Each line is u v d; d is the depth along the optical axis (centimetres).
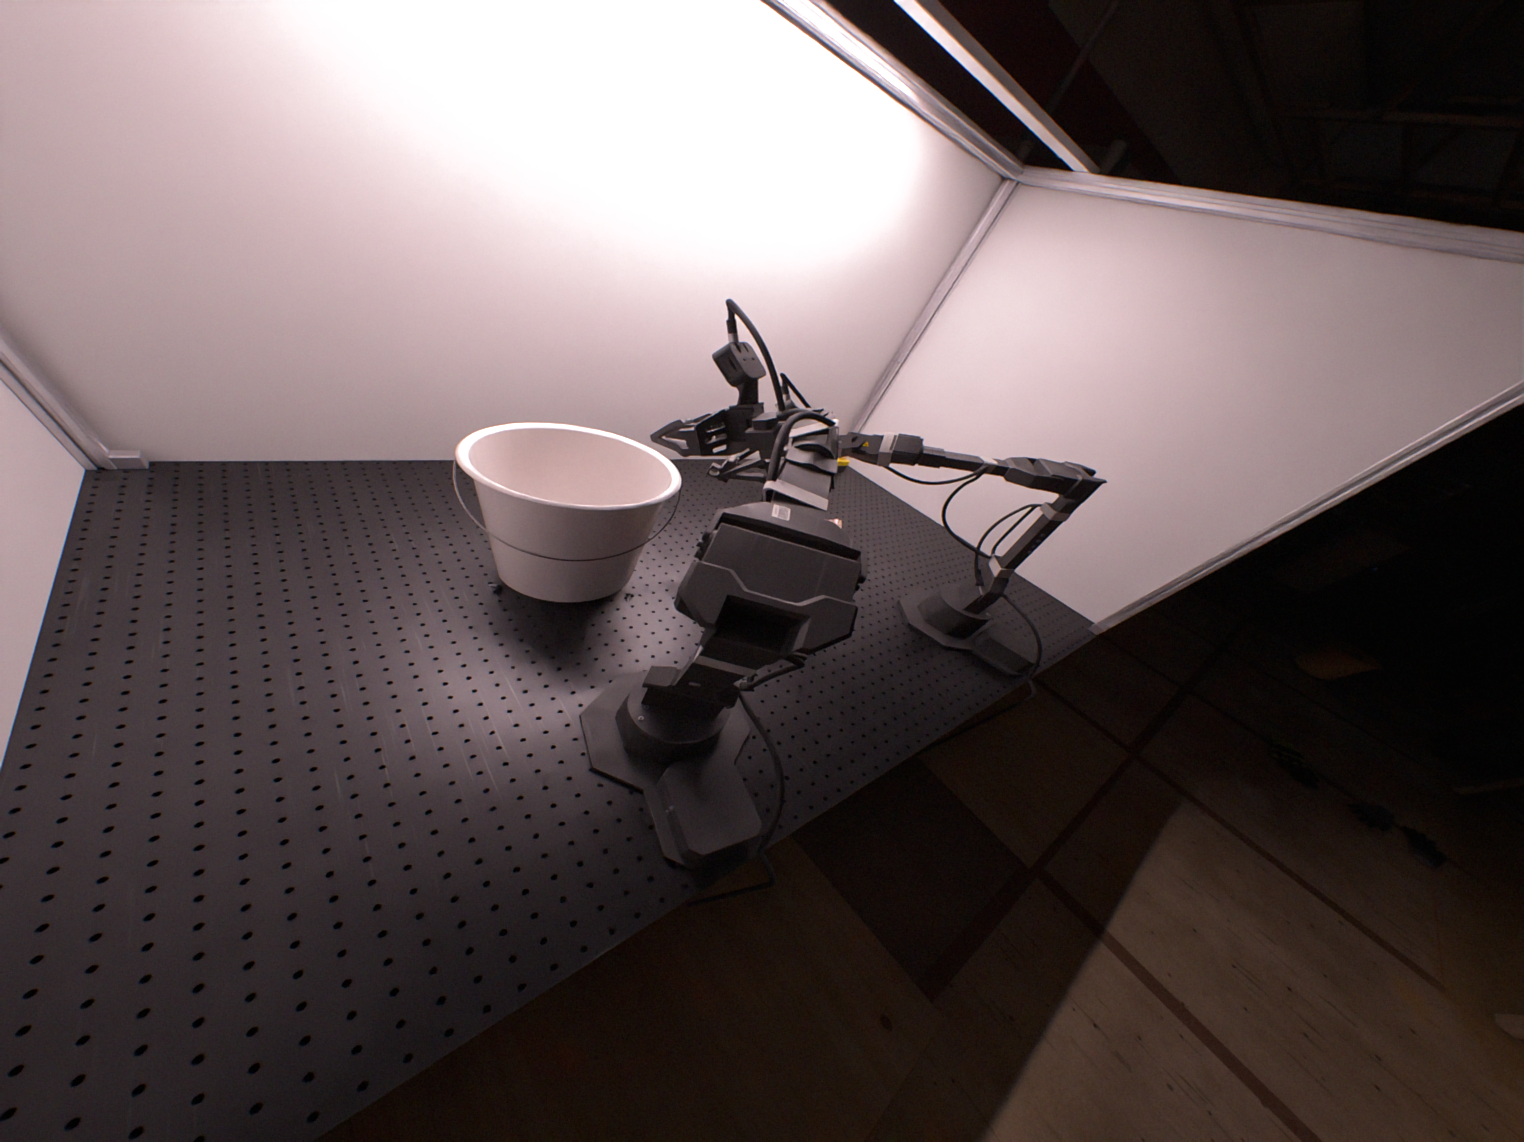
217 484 72.9
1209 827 169.3
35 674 45.8
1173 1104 101.0
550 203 70.1
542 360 88.7
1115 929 128.9
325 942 36.7
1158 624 298.4
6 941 32.5
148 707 46.2
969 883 128.0
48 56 43.9
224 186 54.7
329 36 50.0
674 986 93.8
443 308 74.6
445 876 42.8
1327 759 226.7
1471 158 229.8
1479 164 228.7
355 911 38.6
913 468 144.1
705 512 108.4
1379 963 143.3
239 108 51.0
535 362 88.4
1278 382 84.2
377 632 60.0
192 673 49.8
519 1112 76.1
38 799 38.7
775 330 108.3
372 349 74.6
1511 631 358.2
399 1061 33.0
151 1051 30.6
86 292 56.3
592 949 40.8
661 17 60.1
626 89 64.0
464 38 54.2
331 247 63.0
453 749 50.9
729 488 122.3
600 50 59.9
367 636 59.0
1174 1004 117.4
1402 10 189.5
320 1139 69.4
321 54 50.6
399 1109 73.2
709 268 89.4
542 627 67.9
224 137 52.0
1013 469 69.3
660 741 51.0
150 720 45.3
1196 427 93.9
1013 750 172.8
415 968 36.9
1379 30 201.9
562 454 73.2
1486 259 66.6
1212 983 124.3
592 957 40.3
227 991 33.4
